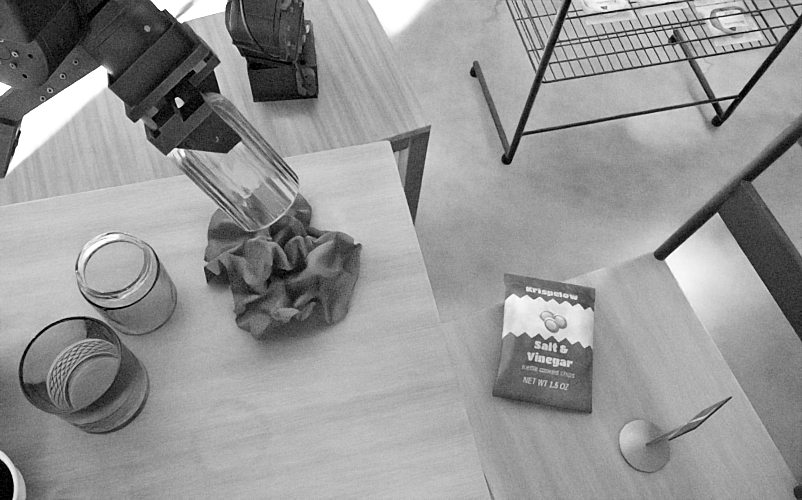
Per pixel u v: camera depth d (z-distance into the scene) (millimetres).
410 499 608
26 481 600
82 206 723
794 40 1897
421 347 671
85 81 992
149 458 614
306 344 667
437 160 1668
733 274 1565
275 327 673
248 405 638
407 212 738
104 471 607
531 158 1683
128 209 724
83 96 980
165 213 724
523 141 1705
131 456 614
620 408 948
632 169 1682
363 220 731
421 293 696
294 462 617
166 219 721
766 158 828
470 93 1765
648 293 1027
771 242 849
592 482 902
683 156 1706
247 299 667
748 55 1865
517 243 1576
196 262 701
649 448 912
